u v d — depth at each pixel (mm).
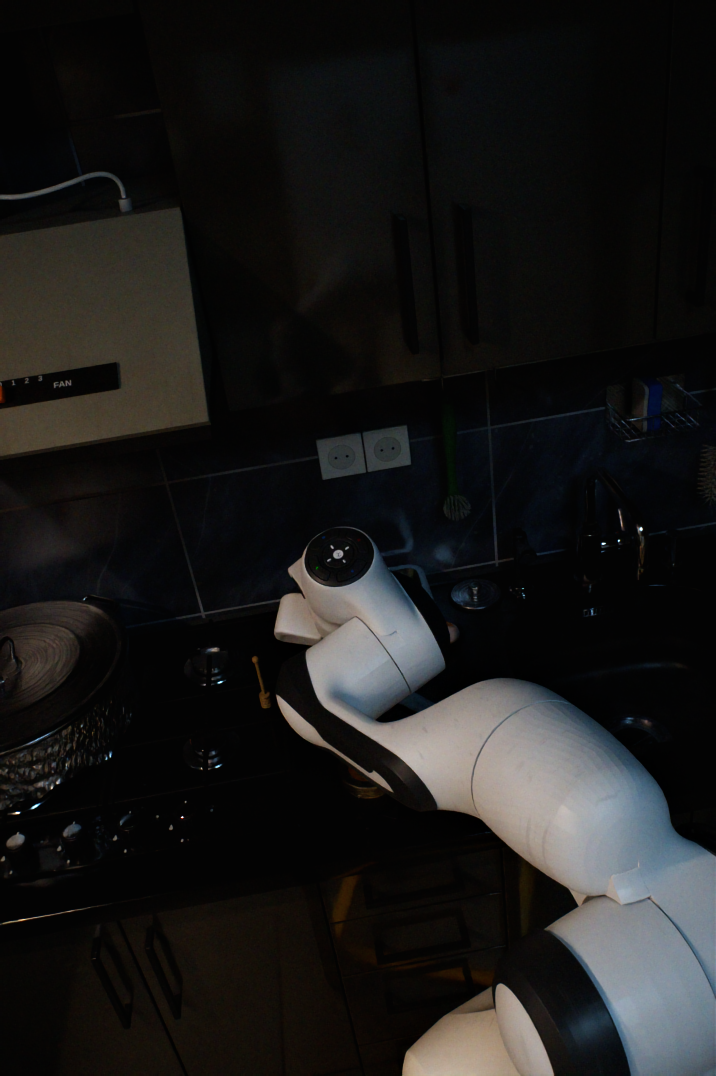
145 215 1041
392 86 999
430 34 977
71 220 1059
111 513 1601
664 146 1073
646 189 1093
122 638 1464
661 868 544
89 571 1657
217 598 1724
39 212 1145
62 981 1330
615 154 1067
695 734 1588
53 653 1447
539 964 508
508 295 1141
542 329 1171
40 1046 1408
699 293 1136
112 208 1096
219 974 1369
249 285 1094
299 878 1223
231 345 1130
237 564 1690
